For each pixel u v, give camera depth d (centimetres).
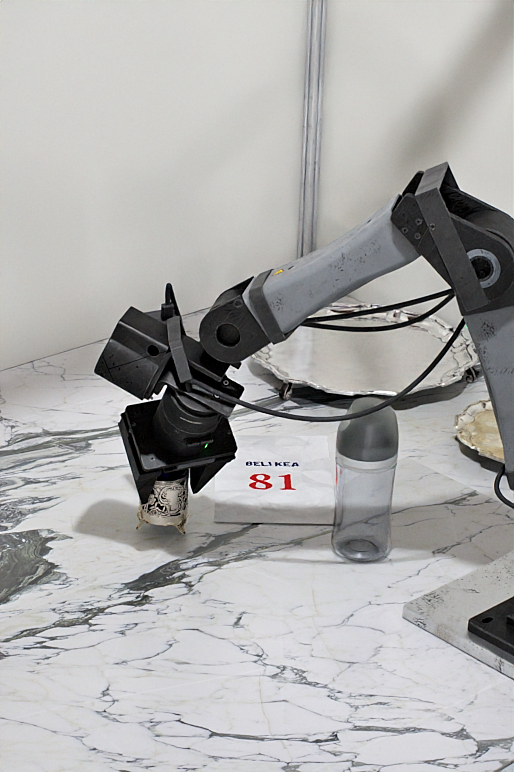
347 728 156.9
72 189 224.6
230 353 167.4
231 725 156.9
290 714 158.7
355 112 243.0
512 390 162.0
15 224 220.2
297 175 251.5
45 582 178.7
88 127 223.0
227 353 167.4
